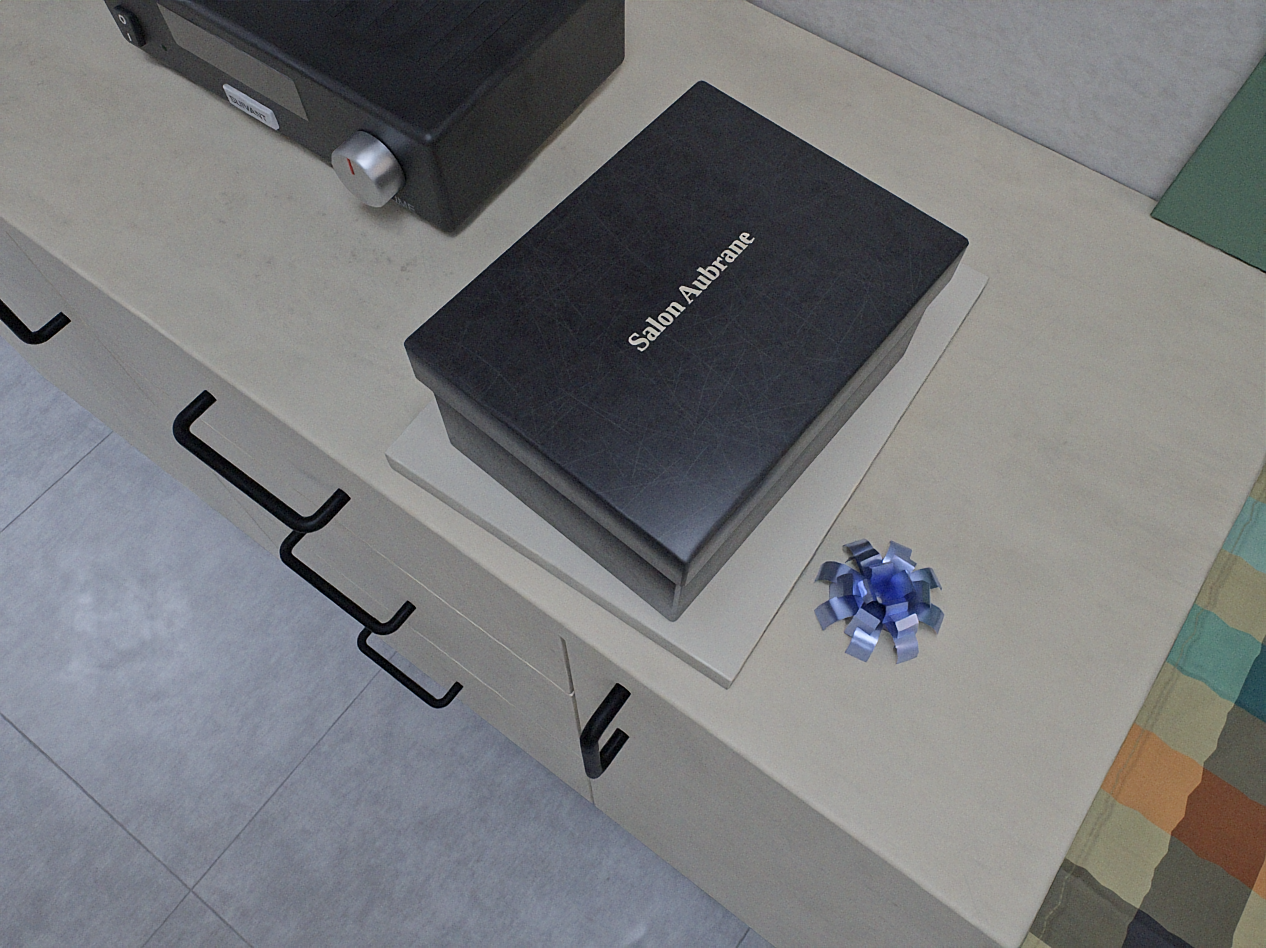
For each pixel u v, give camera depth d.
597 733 0.554
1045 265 0.579
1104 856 0.434
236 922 1.237
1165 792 0.446
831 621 0.471
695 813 0.756
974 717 0.461
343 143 0.537
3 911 1.242
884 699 0.465
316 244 0.583
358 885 1.257
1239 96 0.509
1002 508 0.509
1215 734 0.457
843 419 0.494
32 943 1.226
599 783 1.005
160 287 0.569
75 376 1.178
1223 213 0.562
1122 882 0.429
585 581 0.471
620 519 0.389
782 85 0.643
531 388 0.409
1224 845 0.436
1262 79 0.496
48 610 1.417
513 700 0.928
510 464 0.454
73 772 1.317
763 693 0.466
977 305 0.566
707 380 0.411
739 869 0.840
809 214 0.451
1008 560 0.496
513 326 0.423
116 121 0.626
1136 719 0.460
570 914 1.243
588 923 1.238
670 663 0.472
